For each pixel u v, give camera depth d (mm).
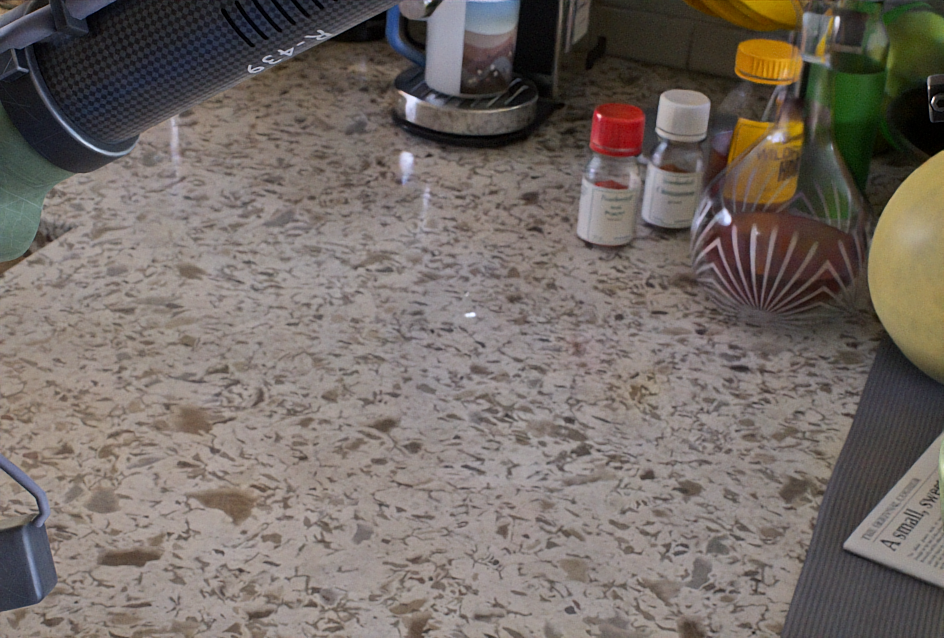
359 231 1352
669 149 1531
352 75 1676
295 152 1488
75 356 1140
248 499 1005
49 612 897
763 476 1071
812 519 1032
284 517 992
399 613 919
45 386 1103
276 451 1054
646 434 1106
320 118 1566
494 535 991
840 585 971
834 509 1041
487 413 1115
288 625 903
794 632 929
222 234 1328
